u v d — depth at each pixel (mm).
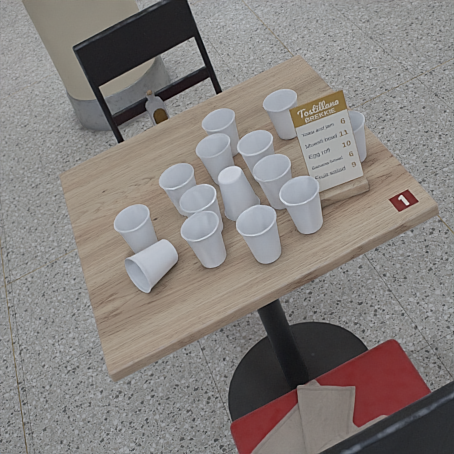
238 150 1590
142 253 1489
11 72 4281
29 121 3788
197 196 1562
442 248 2334
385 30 3318
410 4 3408
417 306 2210
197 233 1507
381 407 1464
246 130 1792
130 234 1527
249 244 1426
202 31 3863
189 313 1432
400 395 1469
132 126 3428
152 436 2188
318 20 3566
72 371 2474
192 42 3813
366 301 2286
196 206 1571
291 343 1992
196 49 3747
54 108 3797
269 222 1459
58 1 3068
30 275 2904
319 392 1526
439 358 2060
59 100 3840
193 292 1468
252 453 1483
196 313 1426
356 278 2363
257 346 2282
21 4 5010
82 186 1850
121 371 1393
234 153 1729
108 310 1509
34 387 2477
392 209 1452
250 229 1465
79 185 1857
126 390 2343
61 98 3848
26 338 2658
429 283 2255
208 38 3788
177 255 1519
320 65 3284
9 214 3251
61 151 3477
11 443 2337
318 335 2231
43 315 2716
